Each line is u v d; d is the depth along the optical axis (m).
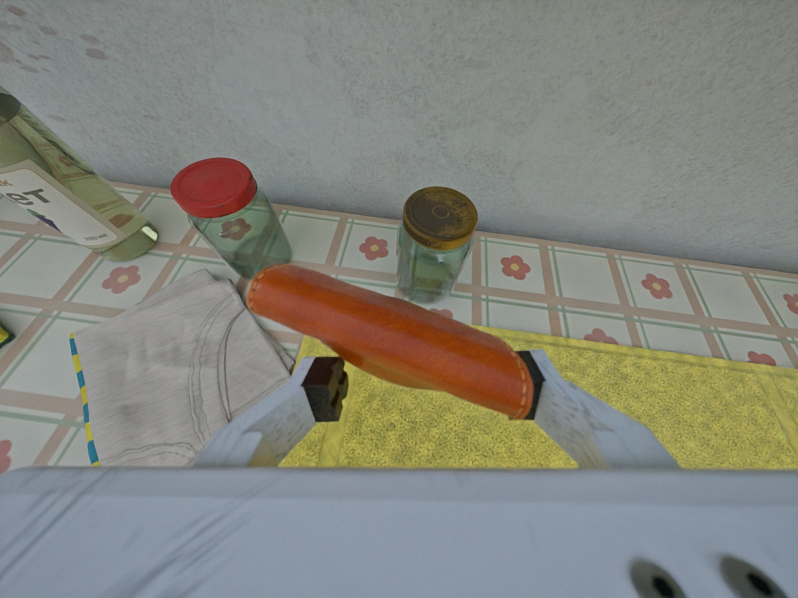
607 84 0.244
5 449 0.233
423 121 0.292
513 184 0.345
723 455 0.259
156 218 0.360
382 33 0.233
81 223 0.271
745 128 0.260
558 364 0.292
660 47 0.219
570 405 0.073
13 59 0.289
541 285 0.345
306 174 0.372
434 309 0.320
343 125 0.306
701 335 0.324
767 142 0.269
